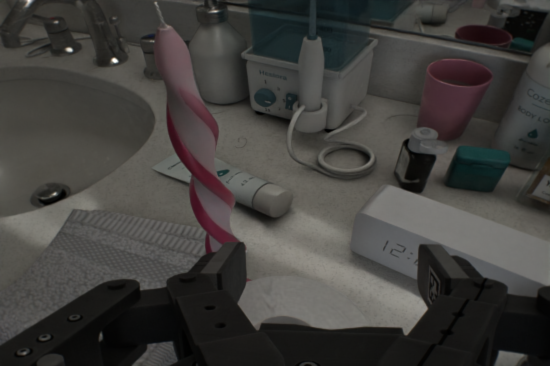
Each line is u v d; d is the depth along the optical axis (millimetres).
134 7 663
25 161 763
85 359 98
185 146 179
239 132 534
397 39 503
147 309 119
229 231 238
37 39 750
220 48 513
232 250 154
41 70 698
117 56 674
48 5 757
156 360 300
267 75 494
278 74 485
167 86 155
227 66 530
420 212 337
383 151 495
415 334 82
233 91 563
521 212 418
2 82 724
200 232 395
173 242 381
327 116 499
